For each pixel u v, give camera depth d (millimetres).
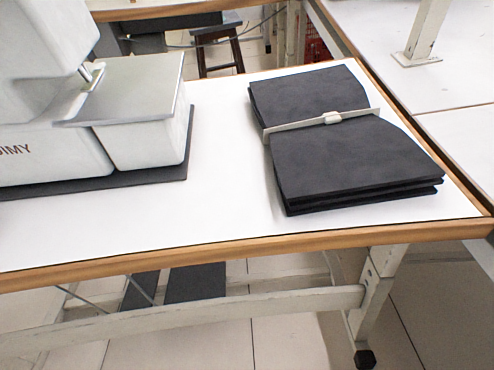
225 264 1155
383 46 814
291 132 546
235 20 1999
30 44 391
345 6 1055
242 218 456
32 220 501
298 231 429
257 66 2527
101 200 517
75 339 820
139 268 444
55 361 1071
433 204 441
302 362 975
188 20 1494
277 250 438
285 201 462
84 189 532
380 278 667
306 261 1208
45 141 479
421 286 1108
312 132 533
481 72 666
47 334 778
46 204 523
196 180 528
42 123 466
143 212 487
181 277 1130
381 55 781
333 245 437
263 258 1236
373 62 762
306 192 422
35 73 416
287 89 634
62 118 465
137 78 547
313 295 757
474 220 418
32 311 1202
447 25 843
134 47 1580
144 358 1035
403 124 577
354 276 1149
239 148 580
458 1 937
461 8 901
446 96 623
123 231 464
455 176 478
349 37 883
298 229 432
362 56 795
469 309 1050
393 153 461
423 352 974
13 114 456
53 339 803
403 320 1036
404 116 618
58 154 498
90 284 1247
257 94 633
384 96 651
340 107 580
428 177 425
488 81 640
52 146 486
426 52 722
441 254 994
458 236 433
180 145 537
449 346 982
